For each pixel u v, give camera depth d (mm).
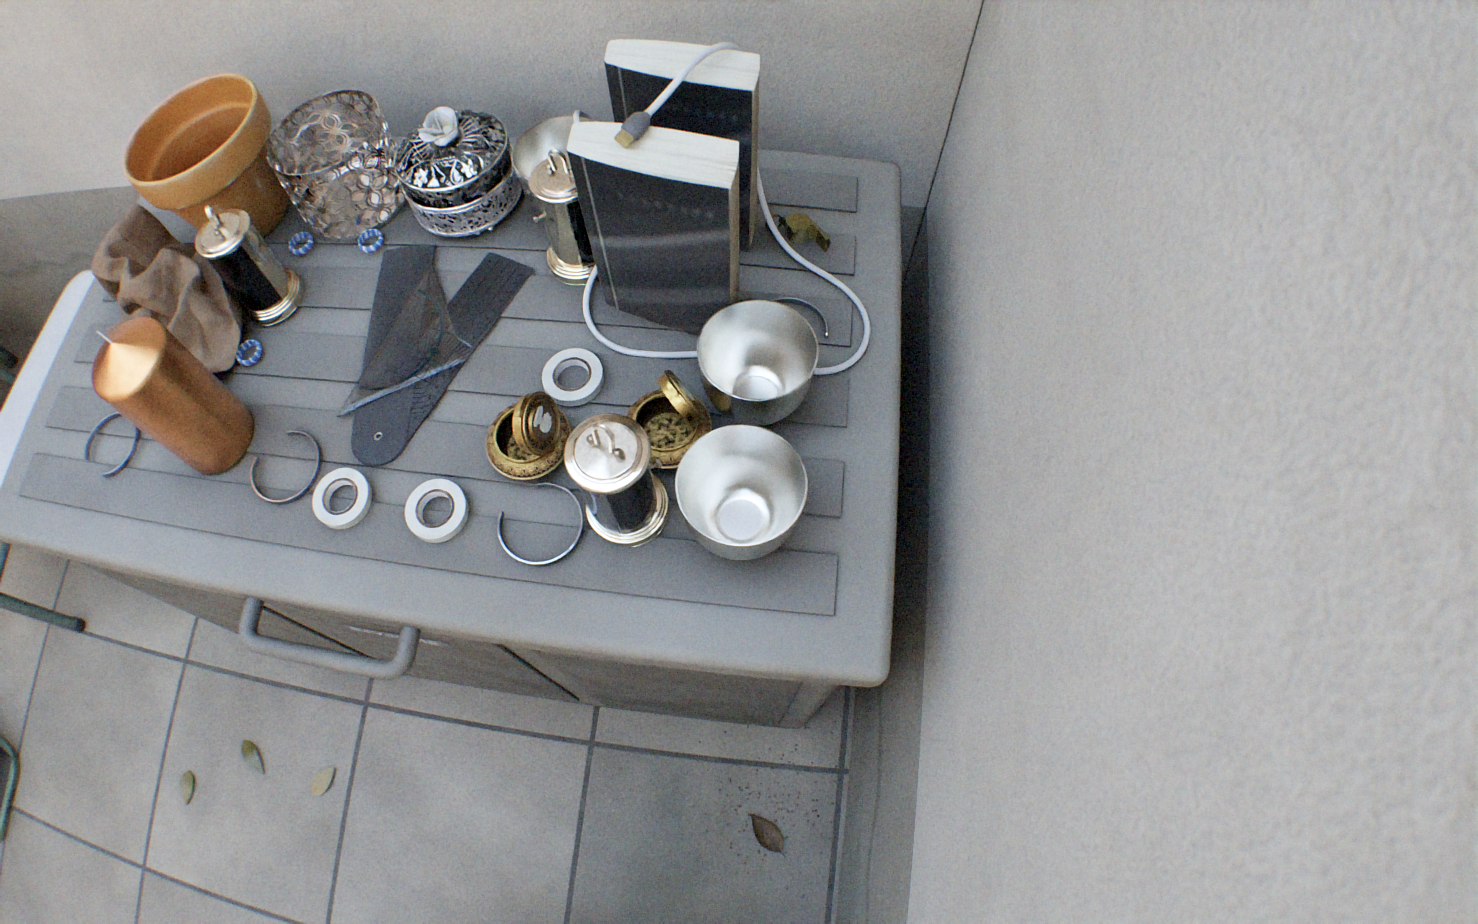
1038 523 400
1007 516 456
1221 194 231
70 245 1001
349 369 605
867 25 632
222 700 1001
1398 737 132
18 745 942
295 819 938
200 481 562
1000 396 496
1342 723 152
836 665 518
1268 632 190
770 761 994
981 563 502
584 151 469
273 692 1011
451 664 788
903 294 968
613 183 478
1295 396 188
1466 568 120
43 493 554
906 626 734
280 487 564
